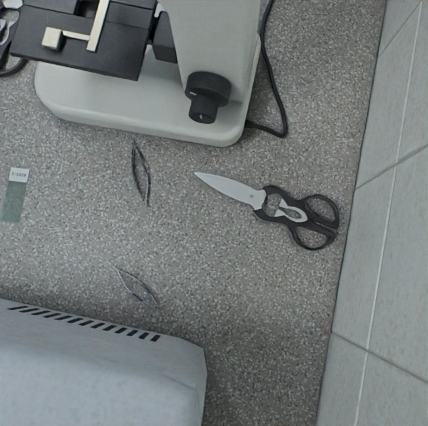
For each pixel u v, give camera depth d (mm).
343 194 604
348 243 585
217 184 598
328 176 608
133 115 568
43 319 481
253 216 599
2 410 329
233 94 548
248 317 578
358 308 490
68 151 612
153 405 331
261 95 625
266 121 619
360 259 520
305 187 605
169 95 572
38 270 586
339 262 590
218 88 497
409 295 369
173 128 568
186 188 604
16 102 622
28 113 620
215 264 589
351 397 454
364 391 422
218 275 586
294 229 586
